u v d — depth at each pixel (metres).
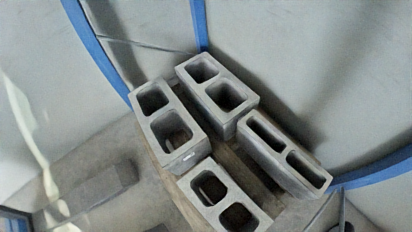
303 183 0.387
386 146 0.305
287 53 0.517
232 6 0.613
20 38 0.270
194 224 0.448
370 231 0.372
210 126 0.734
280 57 0.554
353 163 0.450
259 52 0.636
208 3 0.738
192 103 0.815
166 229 0.478
